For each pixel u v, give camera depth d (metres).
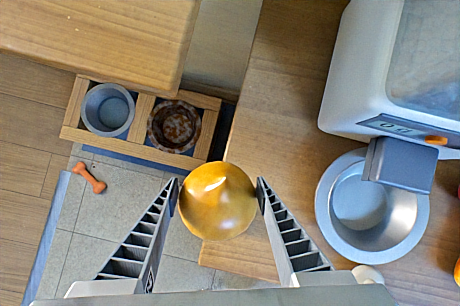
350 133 0.304
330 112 0.291
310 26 0.358
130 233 0.146
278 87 0.353
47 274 1.069
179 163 0.881
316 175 0.350
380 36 0.215
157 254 0.147
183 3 0.181
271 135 0.351
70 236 1.077
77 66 0.178
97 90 0.880
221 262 0.343
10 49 0.177
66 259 1.073
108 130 0.894
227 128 1.109
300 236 0.155
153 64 0.179
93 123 0.888
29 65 1.099
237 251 0.344
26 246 1.071
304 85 0.354
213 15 0.520
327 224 0.313
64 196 1.082
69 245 1.076
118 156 1.092
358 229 0.346
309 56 0.356
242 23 0.523
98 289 0.107
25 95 1.094
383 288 0.098
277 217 0.170
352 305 0.091
